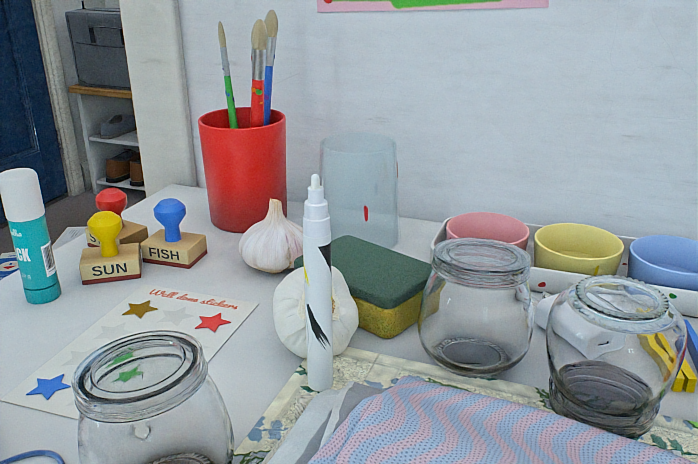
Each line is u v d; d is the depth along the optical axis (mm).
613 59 551
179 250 547
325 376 394
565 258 503
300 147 689
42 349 447
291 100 672
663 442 359
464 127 618
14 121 2392
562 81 572
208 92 703
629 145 572
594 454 333
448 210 657
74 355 439
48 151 2536
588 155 588
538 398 393
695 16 518
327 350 387
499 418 353
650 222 591
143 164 751
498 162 620
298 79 660
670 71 539
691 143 554
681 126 552
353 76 638
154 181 755
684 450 353
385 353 442
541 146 600
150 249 555
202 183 753
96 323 475
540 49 568
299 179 705
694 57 529
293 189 713
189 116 717
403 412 336
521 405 363
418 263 490
